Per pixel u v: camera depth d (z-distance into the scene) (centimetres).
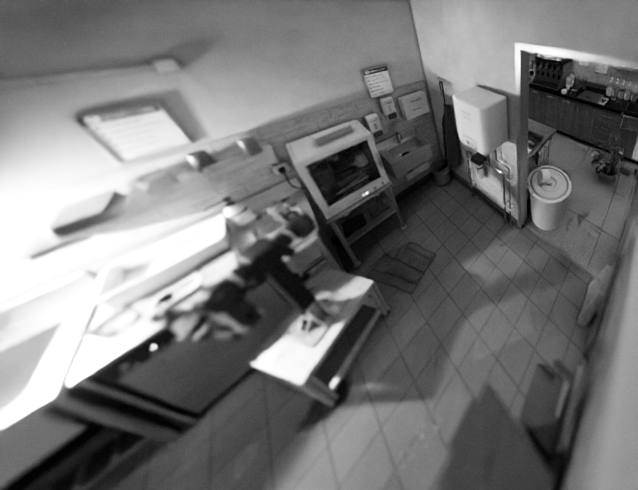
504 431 87.9
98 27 100.6
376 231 222.9
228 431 118.7
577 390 97.1
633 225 107.6
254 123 148.0
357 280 147.7
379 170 189.5
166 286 115.4
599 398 54.8
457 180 288.1
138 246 122.6
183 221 133.6
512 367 141.0
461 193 268.6
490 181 235.5
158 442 115.5
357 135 172.9
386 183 198.0
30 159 95.7
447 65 209.6
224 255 126.8
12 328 100.1
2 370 95.1
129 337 97.9
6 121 90.5
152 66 112.7
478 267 193.9
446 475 79.6
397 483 106.6
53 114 97.3
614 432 35.9
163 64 114.4
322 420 122.2
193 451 113.4
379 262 195.9
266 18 141.2
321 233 192.3
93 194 108.9
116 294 104.5
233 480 106.7
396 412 124.9
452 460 82.2
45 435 85.0
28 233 98.9
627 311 57.5
